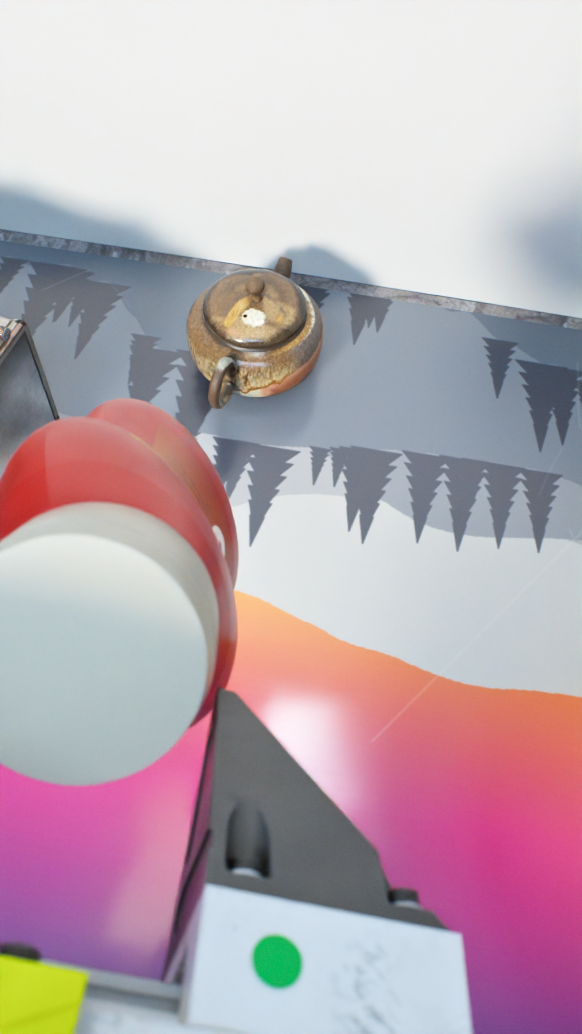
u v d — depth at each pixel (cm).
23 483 18.5
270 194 68.3
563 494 63.9
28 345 56.7
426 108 59.5
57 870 48.1
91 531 15.1
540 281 71.3
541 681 55.8
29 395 59.0
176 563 15.8
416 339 71.7
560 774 52.5
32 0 57.2
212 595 17.4
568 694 55.4
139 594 15.2
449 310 73.7
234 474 63.3
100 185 70.3
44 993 9.4
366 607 58.0
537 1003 45.6
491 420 67.4
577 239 67.0
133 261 75.0
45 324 70.5
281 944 11.8
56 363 68.3
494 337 72.3
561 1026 45.1
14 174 70.8
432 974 12.1
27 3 57.4
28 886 47.5
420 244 70.1
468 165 62.9
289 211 69.5
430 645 56.8
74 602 15.1
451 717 54.2
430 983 12.0
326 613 57.6
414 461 64.8
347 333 71.6
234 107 62.0
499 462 65.2
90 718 15.5
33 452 19.2
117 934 46.5
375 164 64.2
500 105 58.3
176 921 14.9
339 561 59.8
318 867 13.6
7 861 48.2
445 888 48.6
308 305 65.1
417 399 68.1
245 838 14.2
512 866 49.4
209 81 60.4
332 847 14.2
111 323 70.9
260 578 58.8
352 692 54.7
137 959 45.8
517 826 50.7
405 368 69.9
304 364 63.8
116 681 15.4
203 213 71.1
